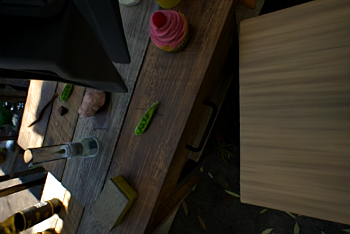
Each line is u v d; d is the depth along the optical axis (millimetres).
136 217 330
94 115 387
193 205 1163
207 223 1117
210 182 1111
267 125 274
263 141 276
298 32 257
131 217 336
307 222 881
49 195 677
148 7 322
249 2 627
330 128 239
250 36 287
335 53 238
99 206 330
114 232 356
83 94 408
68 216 619
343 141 233
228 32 322
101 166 376
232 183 1048
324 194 241
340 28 236
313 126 247
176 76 294
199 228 1142
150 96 318
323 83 243
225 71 693
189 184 997
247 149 287
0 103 1598
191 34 282
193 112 295
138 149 330
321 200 243
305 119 252
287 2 931
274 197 268
